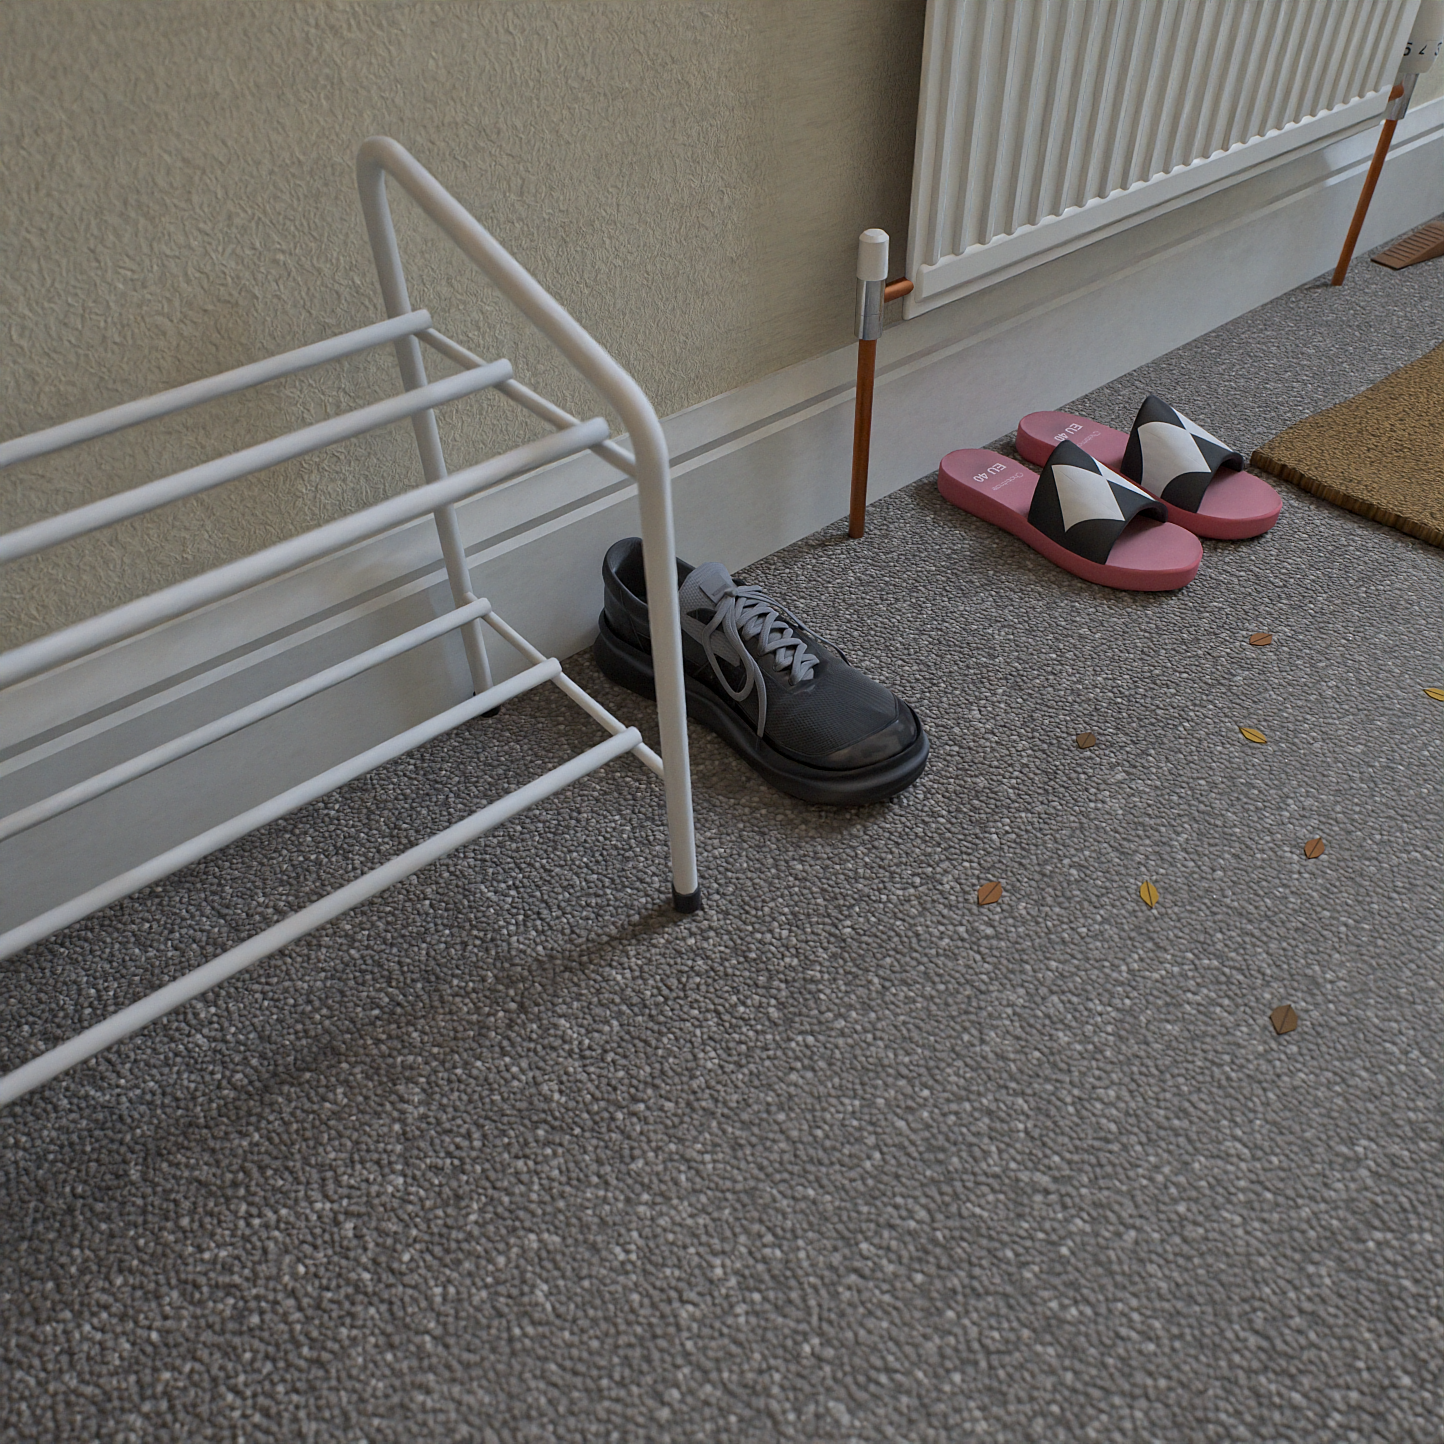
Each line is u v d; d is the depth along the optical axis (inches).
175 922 30.41
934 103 34.04
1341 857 30.82
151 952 29.71
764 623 33.14
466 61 26.74
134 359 25.43
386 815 33.06
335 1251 23.87
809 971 28.64
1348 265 57.86
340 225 26.82
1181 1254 23.29
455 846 25.36
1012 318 44.64
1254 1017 27.29
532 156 29.01
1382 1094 25.73
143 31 22.46
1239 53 42.62
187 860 25.24
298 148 25.37
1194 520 41.88
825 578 41.03
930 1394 21.55
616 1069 26.79
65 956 29.70
